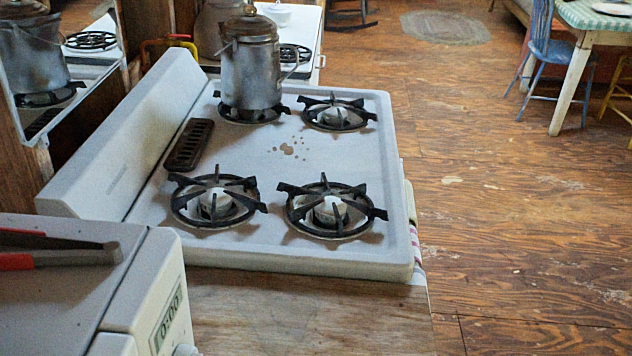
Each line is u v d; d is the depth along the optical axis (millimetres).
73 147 1320
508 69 4263
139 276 428
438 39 4841
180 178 1021
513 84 3694
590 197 2713
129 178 1000
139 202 975
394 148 1190
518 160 3008
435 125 3343
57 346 364
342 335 768
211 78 1491
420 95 3738
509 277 2176
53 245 442
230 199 1000
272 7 1940
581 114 3581
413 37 4872
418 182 2764
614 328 1964
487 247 2335
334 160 1163
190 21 1961
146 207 984
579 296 2099
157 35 1587
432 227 2441
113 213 922
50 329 376
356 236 939
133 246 455
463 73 4144
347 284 858
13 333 371
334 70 4080
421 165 2914
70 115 1292
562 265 2254
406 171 2853
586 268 2244
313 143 1224
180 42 1506
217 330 766
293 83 1635
